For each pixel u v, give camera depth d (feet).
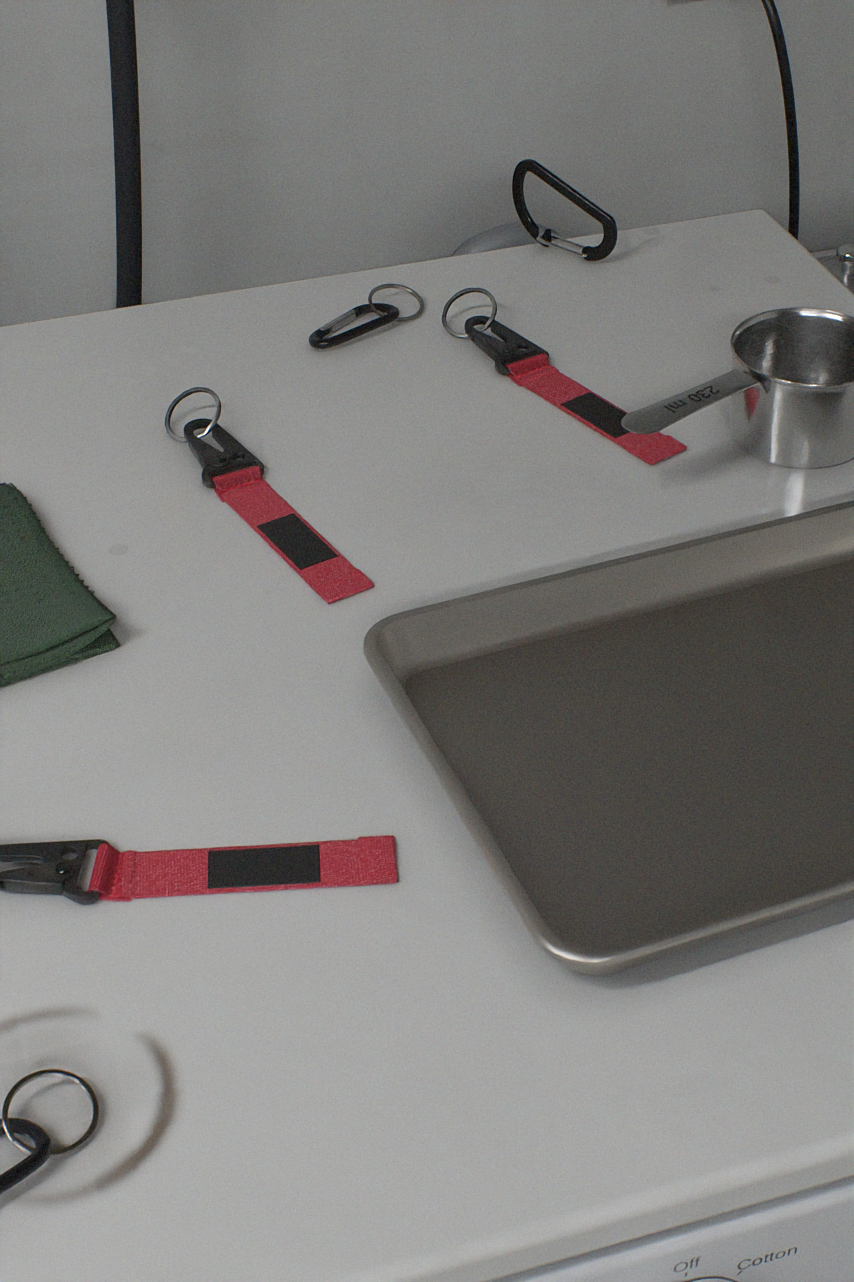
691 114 4.370
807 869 2.439
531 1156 2.100
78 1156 2.106
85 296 4.176
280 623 2.866
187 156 4.057
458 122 4.203
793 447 3.159
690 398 3.046
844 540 2.968
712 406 3.348
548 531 3.050
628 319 3.599
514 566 2.975
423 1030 2.243
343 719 2.689
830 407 3.103
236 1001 2.281
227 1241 2.019
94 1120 2.128
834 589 2.911
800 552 2.946
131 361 3.493
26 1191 2.071
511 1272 2.049
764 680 2.740
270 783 2.585
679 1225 2.099
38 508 3.116
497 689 2.730
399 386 3.413
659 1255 2.108
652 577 2.865
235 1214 2.045
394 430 3.295
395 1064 2.203
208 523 3.077
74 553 3.015
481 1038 2.232
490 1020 2.253
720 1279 2.167
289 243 4.251
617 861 2.454
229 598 2.917
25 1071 2.200
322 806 2.548
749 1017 2.253
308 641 2.831
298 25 3.961
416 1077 2.188
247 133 4.067
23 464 3.222
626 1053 2.212
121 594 2.928
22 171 3.965
